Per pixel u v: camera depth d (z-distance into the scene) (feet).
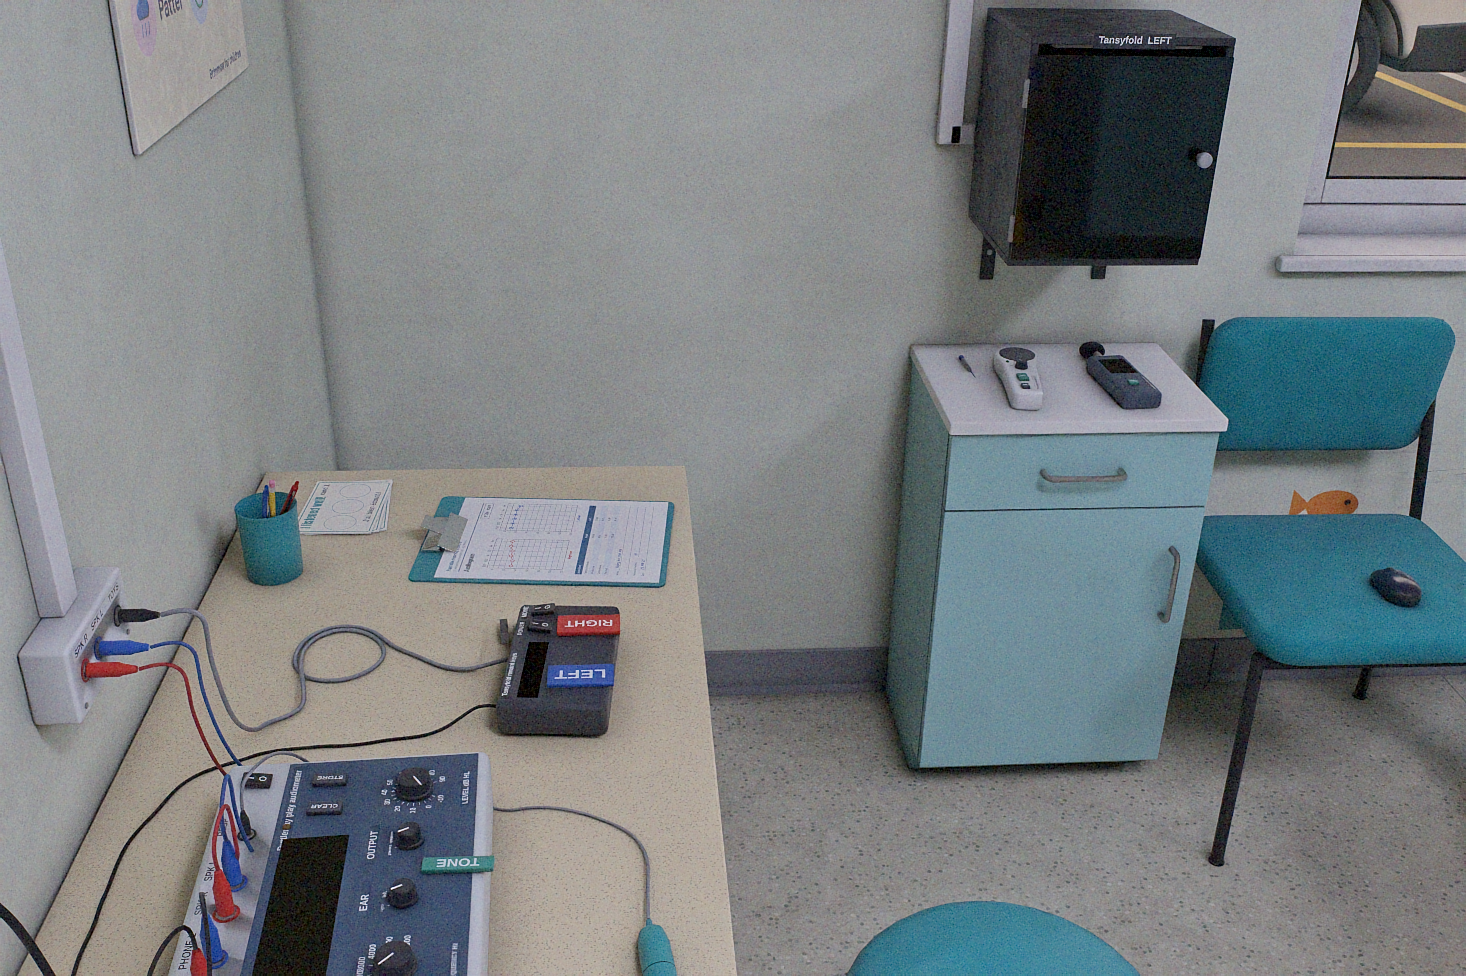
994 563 7.713
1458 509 9.076
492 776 4.655
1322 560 7.941
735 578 8.908
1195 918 7.517
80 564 4.396
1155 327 8.349
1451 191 8.574
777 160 7.740
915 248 8.023
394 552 5.968
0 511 3.836
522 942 3.997
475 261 7.869
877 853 7.931
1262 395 8.201
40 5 4.145
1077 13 7.231
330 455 8.163
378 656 5.269
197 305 5.652
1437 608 7.519
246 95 6.436
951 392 7.636
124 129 4.842
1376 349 8.067
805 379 8.335
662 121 7.599
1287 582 7.732
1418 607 7.523
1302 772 8.648
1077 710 8.202
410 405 8.225
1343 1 7.574
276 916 3.718
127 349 4.844
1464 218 8.638
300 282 7.468
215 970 3.552
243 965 3.564
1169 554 7.770
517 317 8.033
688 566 5.911
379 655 5.275
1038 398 7.394
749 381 8.314
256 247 6.578
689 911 4.120
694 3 7.339
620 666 5.242
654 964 3.835
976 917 5.147
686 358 8.220
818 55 7.503
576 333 8.102
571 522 6.205
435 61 7.373
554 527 6.161
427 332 8.033
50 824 4.130
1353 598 7.587
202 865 3.903
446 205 7.716
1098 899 7.634
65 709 4.004
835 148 7.733
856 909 7.535
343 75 7.370
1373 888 7.743
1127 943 7.346
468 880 3.856
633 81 7.494
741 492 8.639
